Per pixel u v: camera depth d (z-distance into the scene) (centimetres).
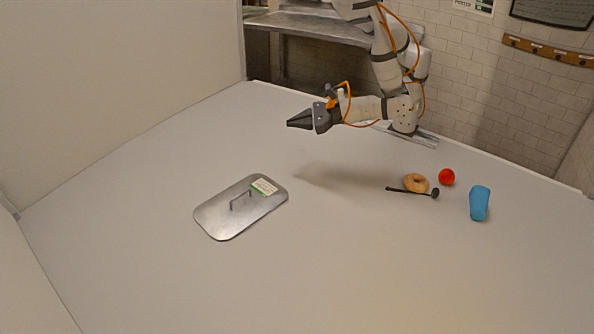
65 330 42.7
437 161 105.4
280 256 74.4
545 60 162.6
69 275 64.7
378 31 70.0
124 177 97.3
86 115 94.7
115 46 94.8
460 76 207.1
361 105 84.1
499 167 102.9
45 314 39.4
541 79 170.2
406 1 199.8
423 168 102.2
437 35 201.0
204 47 131.7
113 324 56.3
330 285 67.9
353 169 101.6
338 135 117.9
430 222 82.7
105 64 94.2
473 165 103.7
